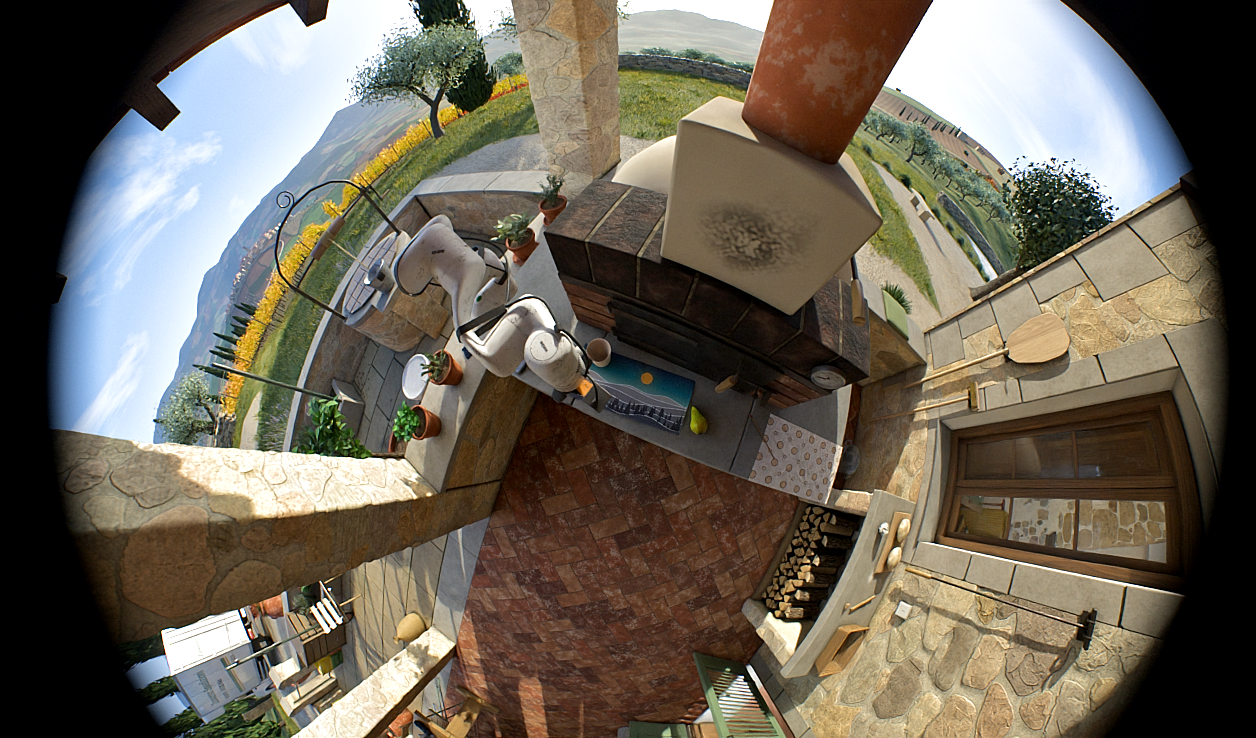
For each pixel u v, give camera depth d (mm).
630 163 689
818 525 1351
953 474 668
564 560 1538
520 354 372
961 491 568
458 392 1070
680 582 1507
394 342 1709
